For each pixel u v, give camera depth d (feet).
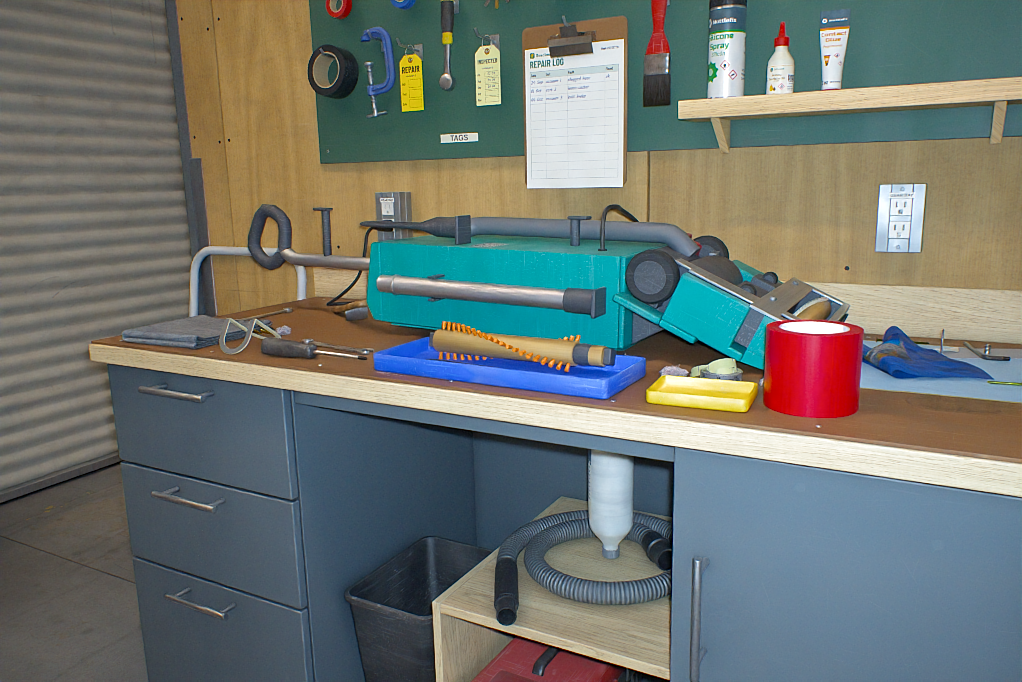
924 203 4.342
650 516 5.206
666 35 4.946
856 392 3.138
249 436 4.573
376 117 6.140
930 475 2.755
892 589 2.970
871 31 4.397
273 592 4.730
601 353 3.747
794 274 4.903
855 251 4.709
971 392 3.406
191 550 5.048
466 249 4.618
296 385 4.192
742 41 4.546
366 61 6.087
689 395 3.269
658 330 4.257
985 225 4.361
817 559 3.088
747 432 3.045
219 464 4.752
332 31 6.191
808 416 3.113
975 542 2.800
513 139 5.599
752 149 4.886
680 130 5.014
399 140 6.075
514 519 6.144
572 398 3.466
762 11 4.650
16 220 9.774
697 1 4.818
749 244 5.002
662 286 3.972
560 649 4.855
